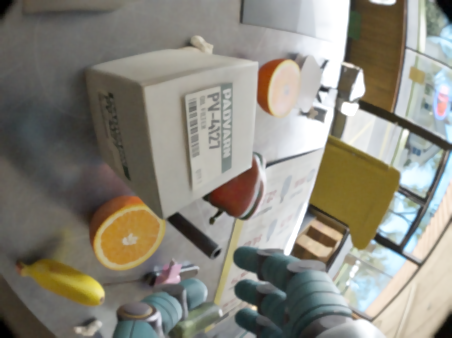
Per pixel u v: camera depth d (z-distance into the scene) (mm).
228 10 237
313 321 88
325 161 1878
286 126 435
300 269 153
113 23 161
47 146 164
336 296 105
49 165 171
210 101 135
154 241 242
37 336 1140
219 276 496
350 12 2445
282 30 317
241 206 282
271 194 488
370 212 1606
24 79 126
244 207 285
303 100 402
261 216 498
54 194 183
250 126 174
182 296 199
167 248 332
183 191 151
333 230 4019
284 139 448
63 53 142
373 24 2556
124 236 209
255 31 281
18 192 153
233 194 278
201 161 150
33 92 137
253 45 290
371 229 1588
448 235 2269
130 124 125
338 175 1805
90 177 207
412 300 2313
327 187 1876
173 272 315
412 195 2947
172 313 174
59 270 183
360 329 59
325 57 450
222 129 152
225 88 139
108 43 167
